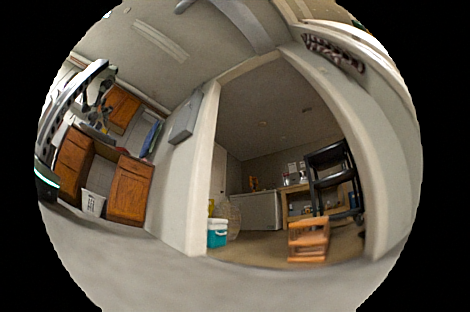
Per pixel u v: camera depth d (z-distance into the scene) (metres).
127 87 1.386
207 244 0.933
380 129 0.229
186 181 0.947
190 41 1.014
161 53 1.095
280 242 1.047
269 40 0.876
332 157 1.429
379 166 0.216
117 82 1.284
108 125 1.298
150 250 0.553
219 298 0.217
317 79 0.534
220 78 1.481
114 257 0.255
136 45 0.796
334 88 0.440
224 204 1.483
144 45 0.860
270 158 3.471
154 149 1.963
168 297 0.169
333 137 2.447
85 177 0.832
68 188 0.407
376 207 0.190
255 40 0.908
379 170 0.213
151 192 1.367
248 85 1.645
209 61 1.357
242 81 1.585
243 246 1.019
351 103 0.369
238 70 1.353
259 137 2.871
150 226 1.112
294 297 0.165
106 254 0.233
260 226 2.227
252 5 0.474
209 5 0.486
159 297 0.153
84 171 0.755
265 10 0.522
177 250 0.710
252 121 2.396
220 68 1.476
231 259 0.643
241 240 1.344
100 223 0.596
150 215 1.189
